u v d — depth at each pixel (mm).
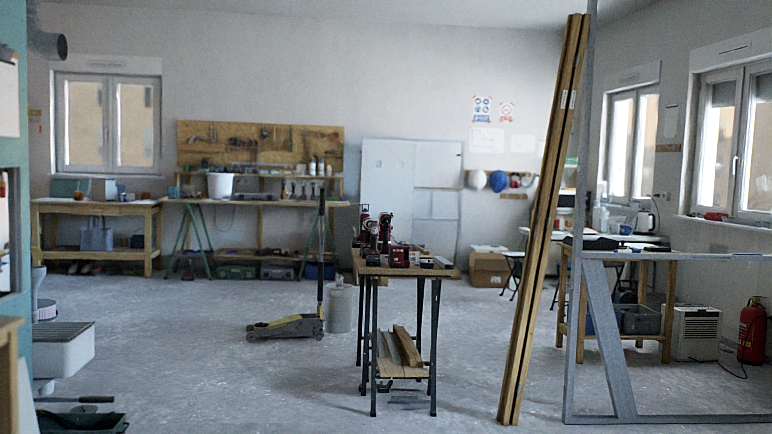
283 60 7176
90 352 3108
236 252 6891
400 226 7177
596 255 3182
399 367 3370
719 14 5050
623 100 6829
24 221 2531
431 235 7536
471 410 3400
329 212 7390
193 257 6743
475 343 4684
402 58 7306
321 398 3498
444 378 3894
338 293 4823
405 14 6874
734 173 4923
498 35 7390
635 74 6343
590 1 3066
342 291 4808
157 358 4090
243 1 6545
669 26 5781
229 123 7137
